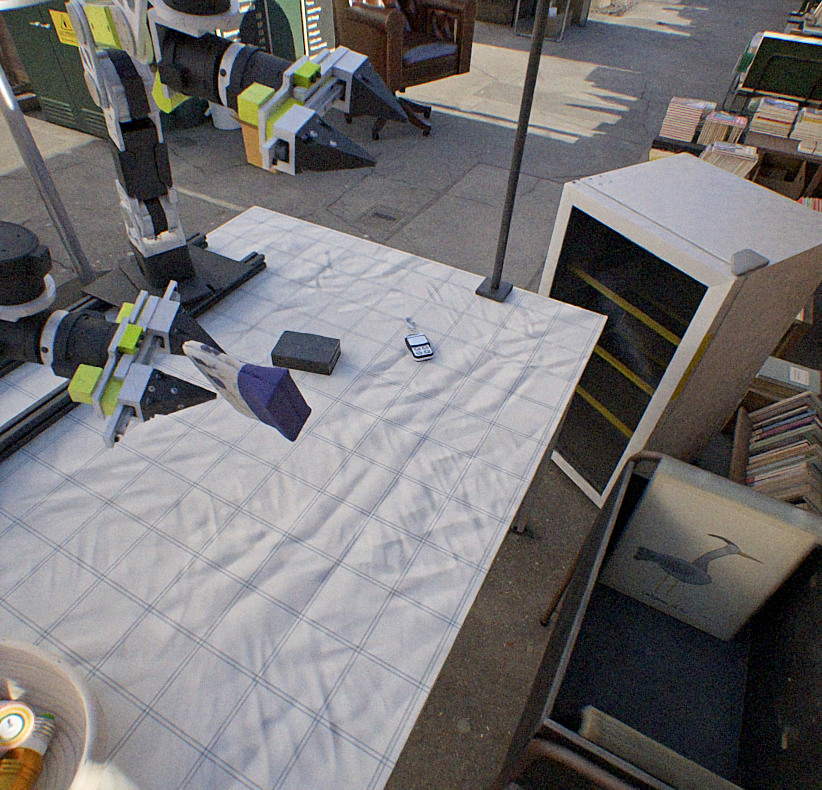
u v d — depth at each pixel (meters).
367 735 0.548
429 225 2.864
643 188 1.299
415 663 0.599
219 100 0.512
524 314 1.056
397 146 3.602
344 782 0.519
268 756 0.532
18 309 0.470
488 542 0.708
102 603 0.630
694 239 1.134
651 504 0.885
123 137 0.757
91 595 0.636
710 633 0.953
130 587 0.645
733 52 5.848
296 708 0.562
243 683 0.577
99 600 0.632
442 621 0.633
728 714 0.866
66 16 3.006
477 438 0.831
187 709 0.557
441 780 1.166
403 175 3.287
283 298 1.061
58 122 3.641
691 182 1.336
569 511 1.660
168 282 0.993
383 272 1.138
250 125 3.069
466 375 0.928
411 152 3.540
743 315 1.174
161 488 0.745
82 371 0.495
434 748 1.207
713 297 1.080
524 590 1.477
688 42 6.086
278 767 0.525
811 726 0.680
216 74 0.492
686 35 6.334
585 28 6.364
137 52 0.526
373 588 0.658
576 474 1.694
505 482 0.776
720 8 7.655
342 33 3.277
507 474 0.786
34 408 0.798
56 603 0.628
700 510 0.849
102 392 0.498
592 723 0.601
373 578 0.667
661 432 1.403
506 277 2.546
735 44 6.119
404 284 1.111
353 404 0.870
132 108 0.710
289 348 0.916
